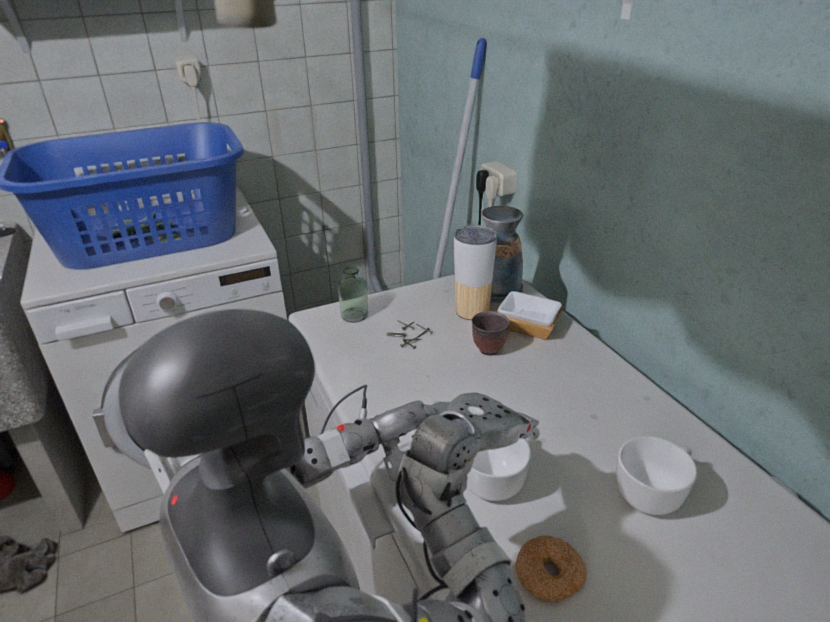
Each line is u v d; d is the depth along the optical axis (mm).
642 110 1112
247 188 2057
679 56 1009
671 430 997
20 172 1510
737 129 943
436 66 1813
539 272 1562
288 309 2362
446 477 615
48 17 1604
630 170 1176
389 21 1986
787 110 863
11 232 1716
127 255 1524
